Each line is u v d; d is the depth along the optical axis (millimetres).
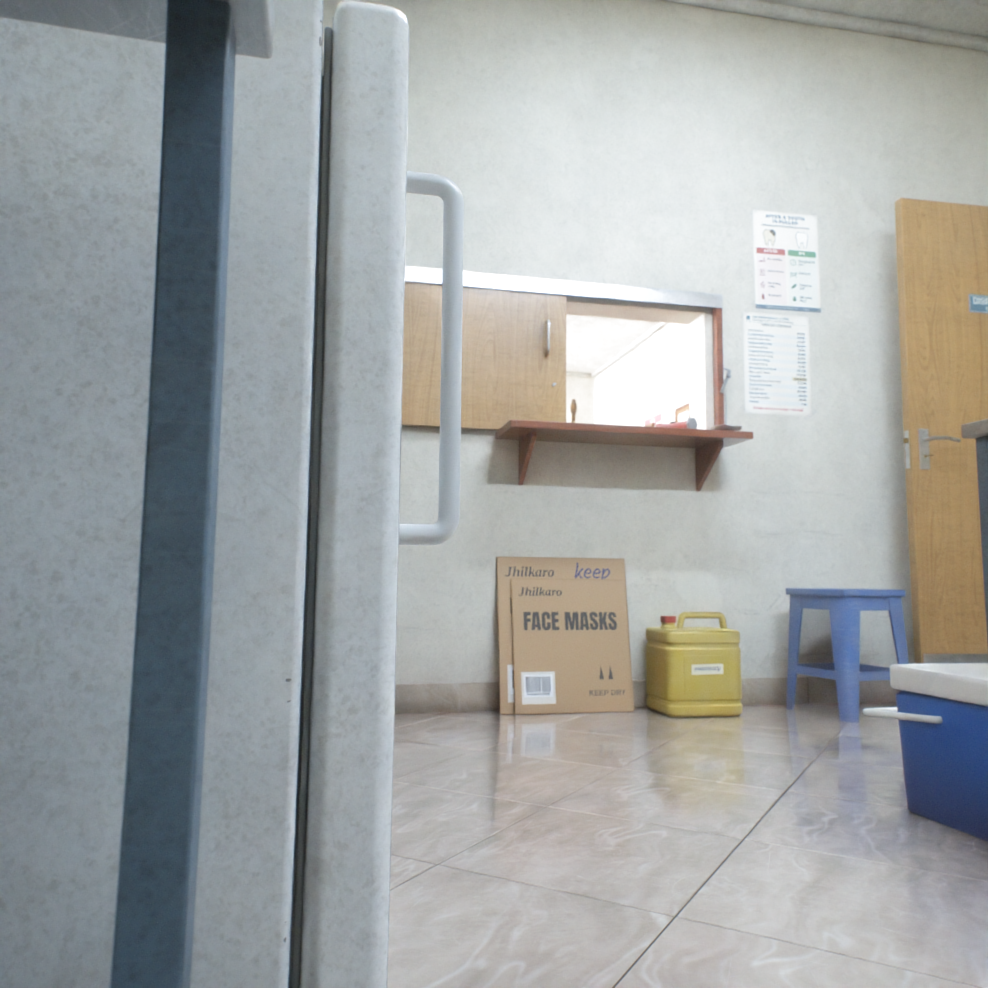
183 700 317
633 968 1013
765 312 3373
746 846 1479
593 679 2957
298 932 470
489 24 3238
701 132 3395
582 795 1809
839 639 2866
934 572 3171
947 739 1619
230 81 355
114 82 483
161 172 337
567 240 3215
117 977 303
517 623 2952
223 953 447
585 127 3283
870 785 1939
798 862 1401
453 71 3184
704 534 3210
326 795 467
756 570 3242
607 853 1430
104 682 448
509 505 3051
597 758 2182
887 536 3386
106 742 445
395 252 510
